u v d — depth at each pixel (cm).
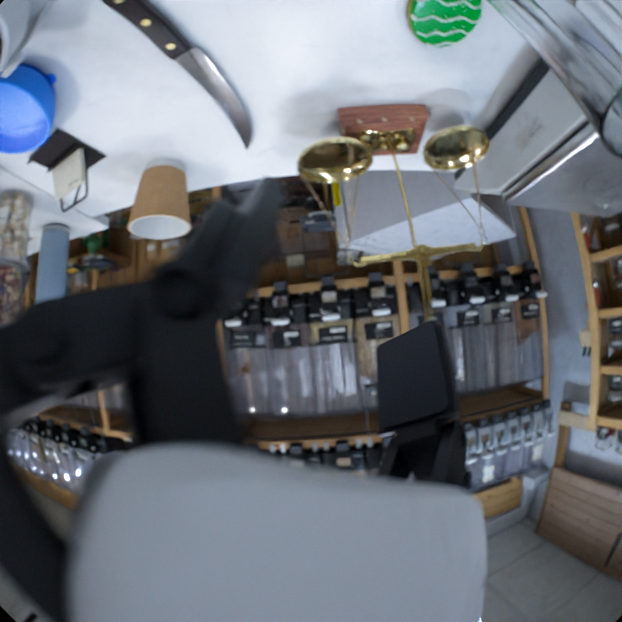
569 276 131.8
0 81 8.1
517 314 130.5
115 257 175.7
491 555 118.3
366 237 84.6
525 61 19.5
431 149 35.3
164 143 34.8
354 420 163.9
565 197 30.5
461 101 30.1
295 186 169.3
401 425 9.7
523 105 24.1
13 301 30.7
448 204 62.3
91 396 191.2
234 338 137.2
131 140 31.7
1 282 28.3
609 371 80.9
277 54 22.9
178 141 35.2
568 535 89.2
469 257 182.4
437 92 29.0
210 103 29.0
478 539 5.1
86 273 169.8
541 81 19.1
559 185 27.3
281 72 25.8
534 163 26.7
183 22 15.8
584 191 27.5
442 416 8.7
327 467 129.2
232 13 16.3
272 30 19.4
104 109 23.8
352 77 27.3
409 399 9.8
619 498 63.4
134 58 18.2
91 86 19.2
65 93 18.1
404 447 9.2
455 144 33.9
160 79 22.7
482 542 5.2
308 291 140.6
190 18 15.6
